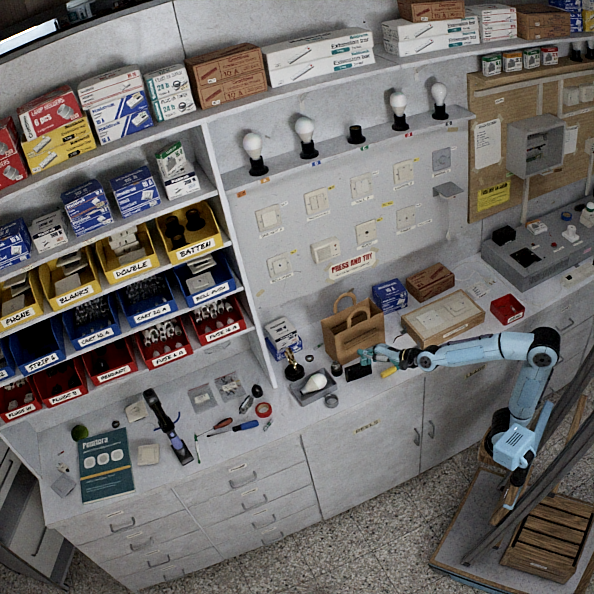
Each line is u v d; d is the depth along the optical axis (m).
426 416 2.181
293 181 1.757
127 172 1.463
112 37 1.319
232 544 2.208
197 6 1.363
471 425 2.418
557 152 2.142
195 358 2.114
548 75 1.973
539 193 2.360
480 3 1.683
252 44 1.359
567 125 2.183
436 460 2.478
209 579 2.296
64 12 3.205
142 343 1.821
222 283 1.652
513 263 2.201
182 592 2.250
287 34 1.520
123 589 2.276
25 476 2.171
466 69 1.835
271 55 1.350
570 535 1.832
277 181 1.733
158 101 1.317
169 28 1.372
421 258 2.302
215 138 1.635
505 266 2.230
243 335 2.145
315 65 1.414
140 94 1.275
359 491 2.337
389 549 2.296
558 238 2.281
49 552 2.164
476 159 2.081
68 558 2.313
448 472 2.560
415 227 2.087
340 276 2.074
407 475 2.441
